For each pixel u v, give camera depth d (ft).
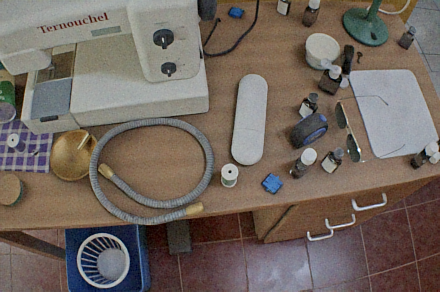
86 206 2.149
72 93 2.195
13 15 1.578
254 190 2.195
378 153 2.275
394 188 2.577
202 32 2.695
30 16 1.575
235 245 4.485
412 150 2.284
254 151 2.202
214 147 2.309
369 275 4.277
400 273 4.256
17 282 4.198
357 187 2.196
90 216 2.124
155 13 1.640
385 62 2.608
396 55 2.644
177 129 2.361
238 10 2.754
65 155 2.263
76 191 2.188
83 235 4.237
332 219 3.401
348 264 4.348
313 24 2.747
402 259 4.335
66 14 1.597
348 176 2.226
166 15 1.665
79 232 4.126
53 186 2.199
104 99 2.170
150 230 4.560
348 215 3.357
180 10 1.646
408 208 4.632
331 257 4.396
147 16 1.651
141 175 2.234
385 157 2.263
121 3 1.611
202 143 2.277
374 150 2.284
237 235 4.537
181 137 2.338
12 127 2.370
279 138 2.334
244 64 2.570
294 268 4.352
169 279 4.305
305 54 2.615
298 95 2.467
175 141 2.326
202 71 2.251
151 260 4.402
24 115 2.132
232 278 4.314
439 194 4.702
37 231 4.514
